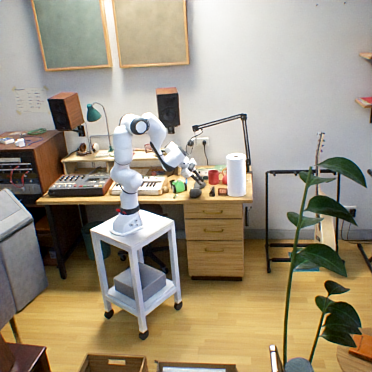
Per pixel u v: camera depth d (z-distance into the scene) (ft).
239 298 9.677
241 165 8.995
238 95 10.608
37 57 10.872
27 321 9.414
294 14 9.692
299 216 4.900
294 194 11.503
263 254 11.376
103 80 10.895
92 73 10.857
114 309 9.606
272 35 9.935
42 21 10.276
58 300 10.064
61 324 9.242
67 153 11.738
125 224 8.104
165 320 9.138
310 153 10.978
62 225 11.360
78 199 9.747
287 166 11.203
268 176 11.387
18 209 9.618
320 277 10.228
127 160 7.807
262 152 11.134
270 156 11.151
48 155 10.601
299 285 9.985
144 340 8.607
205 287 10.159
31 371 6.039
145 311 8.443
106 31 10.220
